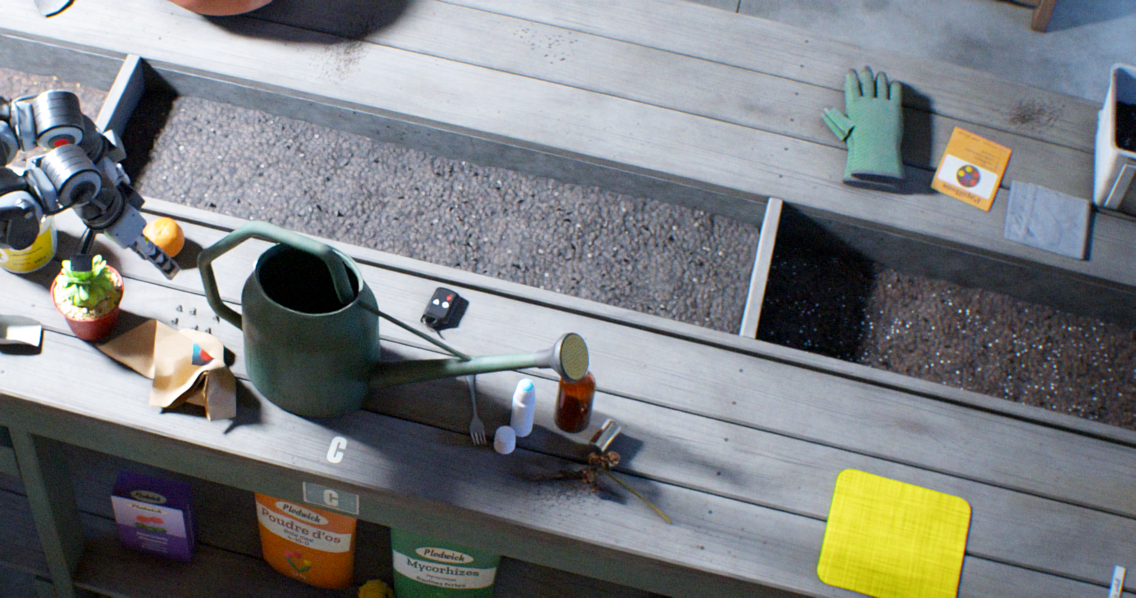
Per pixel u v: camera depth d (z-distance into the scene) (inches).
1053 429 111.64
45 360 115.30
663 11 131.15
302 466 111.00
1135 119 121.28
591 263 122.37
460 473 110.63
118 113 126.87
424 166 127.06
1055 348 119.60
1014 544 107.26
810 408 112.80
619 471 110.82
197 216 120.76
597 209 124.74
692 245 123.07
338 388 110.42
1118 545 106.99
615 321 116.41
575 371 102.17
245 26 130.58
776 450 111.20
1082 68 175.76
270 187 125.86
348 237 123.71
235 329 116.46
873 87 125.44
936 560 106.73
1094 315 120.57
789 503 109.16
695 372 114.36
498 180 126.24
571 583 136.34
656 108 126.14
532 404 109.40
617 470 110.80
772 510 108.92
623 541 107.96
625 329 116.17
